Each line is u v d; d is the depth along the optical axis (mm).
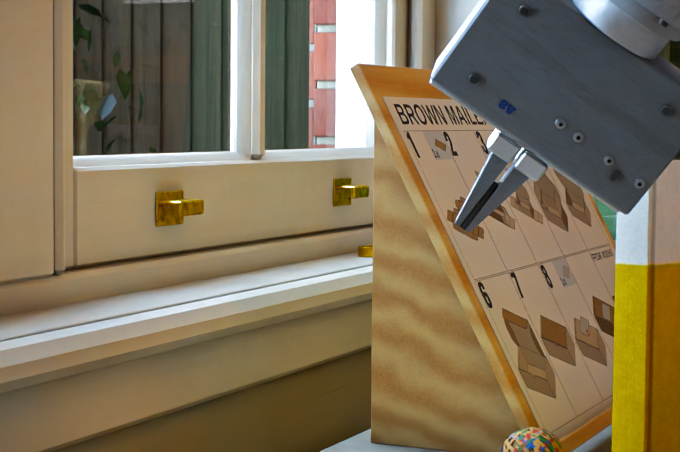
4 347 1003
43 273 1209
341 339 1512
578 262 1430
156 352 1162
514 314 1223
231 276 1469
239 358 1321
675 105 799
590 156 816
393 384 1251
